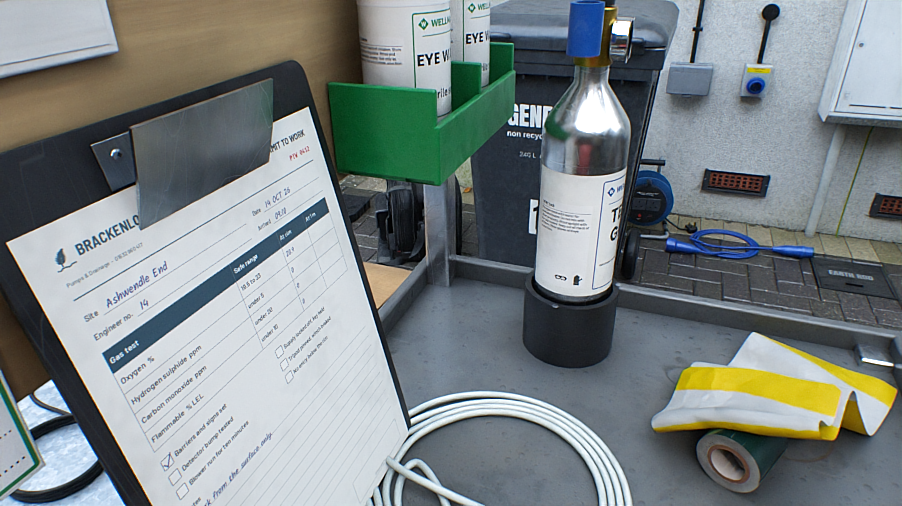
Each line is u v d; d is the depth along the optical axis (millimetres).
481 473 477
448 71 448
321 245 409
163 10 292
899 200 2511
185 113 281
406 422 508
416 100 411
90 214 260
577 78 495
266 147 354
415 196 2449
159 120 267
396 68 425
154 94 295
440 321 664
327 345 411
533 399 542
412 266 2504
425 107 410
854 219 2614
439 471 480
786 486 460
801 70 2442
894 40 2119
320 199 409
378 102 422
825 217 2657
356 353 443
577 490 461
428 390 565
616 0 1890
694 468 477
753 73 2453
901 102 2192
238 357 336
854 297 2229
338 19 436
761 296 2247
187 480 302
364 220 2916
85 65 259
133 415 276
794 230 2716
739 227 2759
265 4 360
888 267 2415
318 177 408
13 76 232
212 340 320
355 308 444
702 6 2449
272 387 360
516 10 1715
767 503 447
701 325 647
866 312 2141
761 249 2569
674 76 2536
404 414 506
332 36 432
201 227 315
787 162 2616
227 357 329
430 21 416
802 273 2393
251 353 345
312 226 400
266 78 365
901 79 2162
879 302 2195
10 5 221
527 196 1825
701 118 2665
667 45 1510
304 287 391
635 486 463
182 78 310
